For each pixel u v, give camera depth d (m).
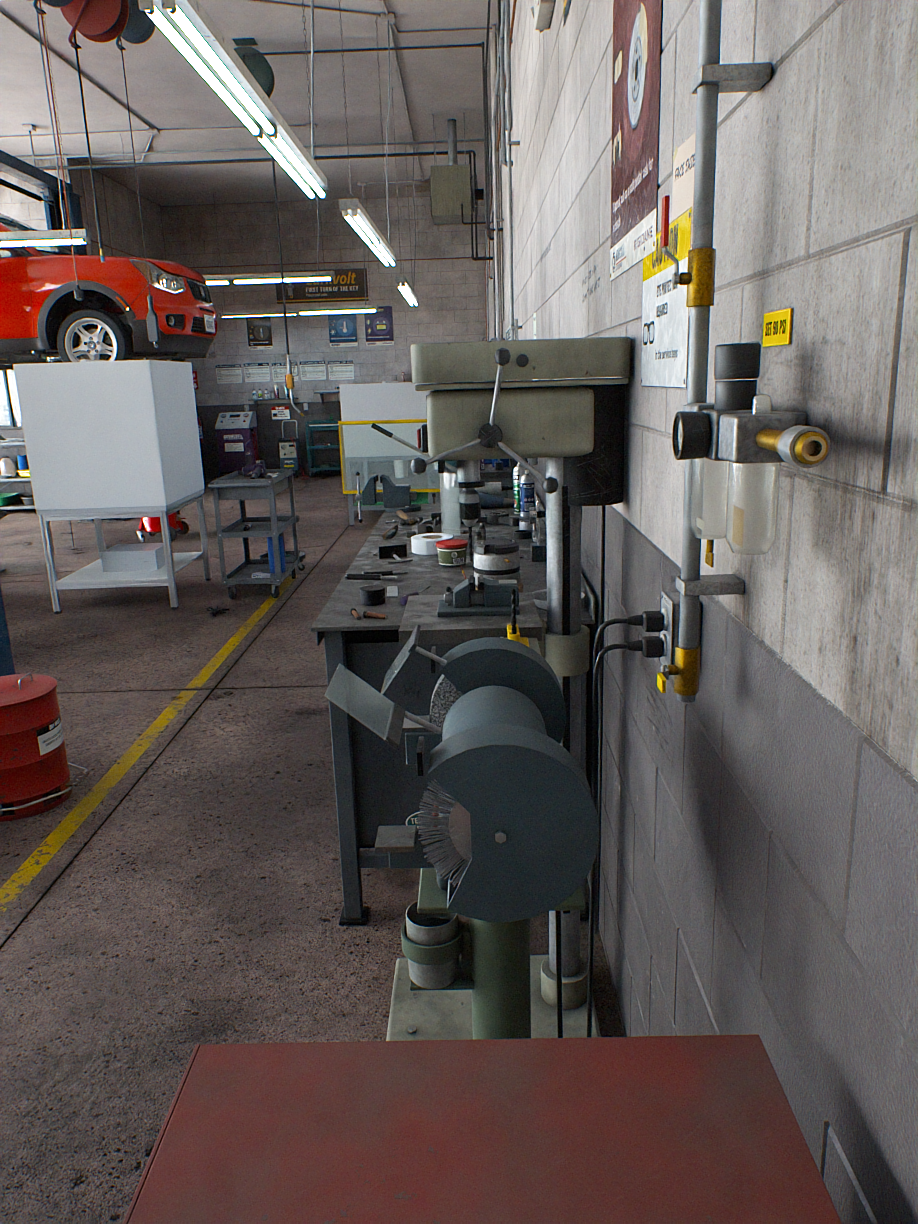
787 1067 0.953
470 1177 0.703
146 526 9.073
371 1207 0.680
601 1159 0.715
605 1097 0.776
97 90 8.586
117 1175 1.770
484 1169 0.710
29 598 6.769
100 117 9.438
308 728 4.033
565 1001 2.122
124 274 7.749
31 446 5.947
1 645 3.731
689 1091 0.780
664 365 1.448
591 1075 0.801
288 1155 0.728
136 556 6.451
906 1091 0.681
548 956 2.205
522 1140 0.735
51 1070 2.050
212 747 3.857
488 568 2.441
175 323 8.083
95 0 5.930
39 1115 1.924
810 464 0.681
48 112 9.211
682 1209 0.670
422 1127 0.751
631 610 1.834
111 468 5.994
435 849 1.082
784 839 0.943
